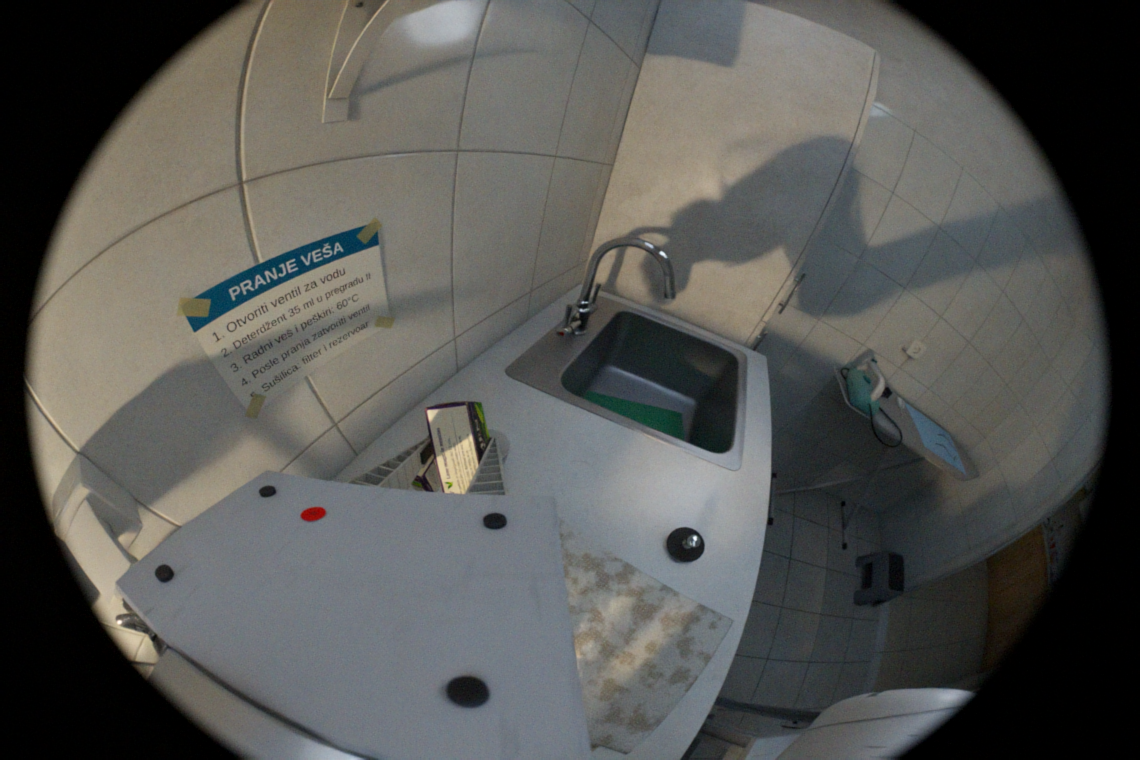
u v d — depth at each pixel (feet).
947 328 2.257
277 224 0.541
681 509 1.421
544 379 1.962
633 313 2.883
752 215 2.040
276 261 0.600
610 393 3.093
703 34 1.019
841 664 2.067
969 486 2.380
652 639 0.887
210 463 0.572
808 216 1.811
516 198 1.463
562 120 1.312
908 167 1.474
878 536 4.118
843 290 2.923
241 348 0.607
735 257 2.346
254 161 0.360
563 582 0.179
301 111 0.362
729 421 2.061
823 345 3.492
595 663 0.793
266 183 0.434
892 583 2.642
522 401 1.800
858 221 2.308
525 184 1.450
